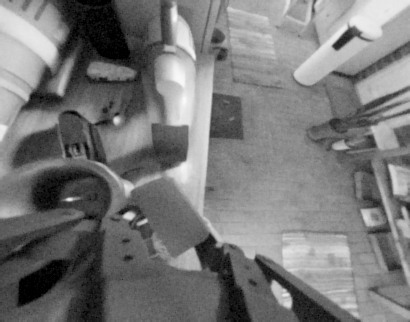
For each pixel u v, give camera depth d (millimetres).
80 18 241
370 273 1155
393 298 1133
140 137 282
